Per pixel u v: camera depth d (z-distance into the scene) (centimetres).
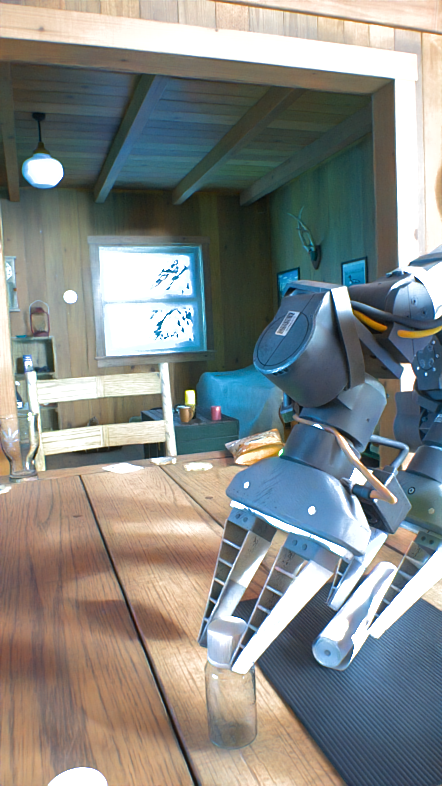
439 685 47.8
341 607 62.3
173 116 391.7
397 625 57.9
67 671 53.0
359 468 41.7
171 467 133.2
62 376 579.3
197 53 220.4
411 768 38.8
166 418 171.5
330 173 503.4
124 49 212.3
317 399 43.2
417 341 46.7
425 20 250.5
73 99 354.4
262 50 228.5
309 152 465.4
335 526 39.3
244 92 357.3
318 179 524.4
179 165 508.4
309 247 540.9
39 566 78.3
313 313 41.6
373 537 58.8
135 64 224.8
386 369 47.1
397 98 250.3
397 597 51.5
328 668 51.1
